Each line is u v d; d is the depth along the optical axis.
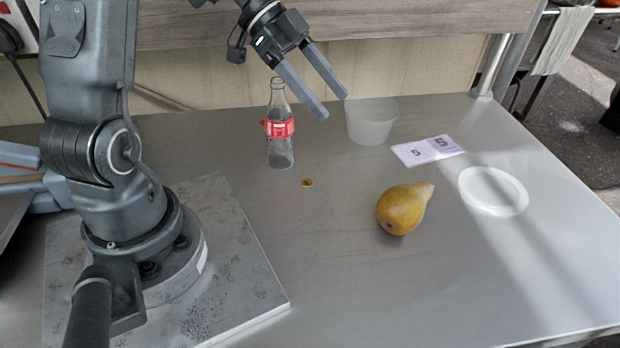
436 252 0.504
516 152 0.680
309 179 0.613
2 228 0.478
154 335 0.396
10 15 0.496
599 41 3.385
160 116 0.760
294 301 0.446
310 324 0.424
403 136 0.715
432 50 0.906
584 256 0.500
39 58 0.284
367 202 0.576
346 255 0.499
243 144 0.689
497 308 0.441
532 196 0.591
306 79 0.881
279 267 0.483
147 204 0.360
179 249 0.429
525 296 0.453
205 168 0.635
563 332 0.418
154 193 0.357
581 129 2.228
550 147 2.080
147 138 0.701
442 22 0.658
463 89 1.008
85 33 0.274
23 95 0.775
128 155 0.314
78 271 0.456
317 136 0.711
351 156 0.665
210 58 0.783
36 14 0.501
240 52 0.513
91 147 0.292
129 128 0.306
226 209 0.541
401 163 0.651
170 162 0.646
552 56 1.595
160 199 0.382
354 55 0.870
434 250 0.507
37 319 0.423
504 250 0.508
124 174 0.329
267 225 0.538
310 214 0.556
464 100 0.826
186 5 0.568
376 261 0.492
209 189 0.573
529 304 0.445
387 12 0.628
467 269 0.484
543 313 0.436
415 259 0.495
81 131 0.293
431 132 0.727
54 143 0.296
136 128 0.336
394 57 0.892
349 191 0.595
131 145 0.314
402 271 0.480
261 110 0.782
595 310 0.439
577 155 2.026
